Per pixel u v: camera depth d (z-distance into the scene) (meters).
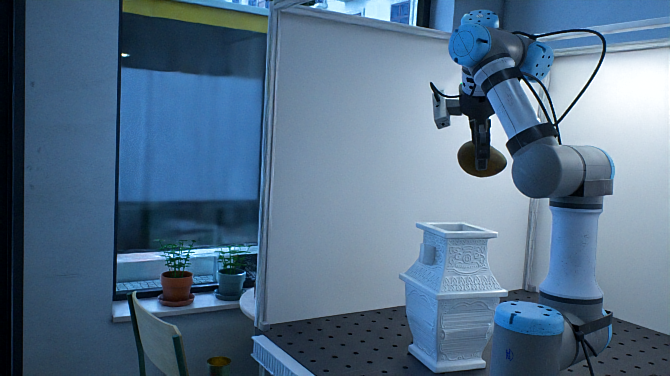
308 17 1.347
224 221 2.586
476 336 1.168
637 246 1.539
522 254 1.827
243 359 2.345
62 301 1.967
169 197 2.439
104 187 1.998
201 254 2.572
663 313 1.481
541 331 0.748
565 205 0.837
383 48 1.466
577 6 2.525
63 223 1.943
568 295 0.831
